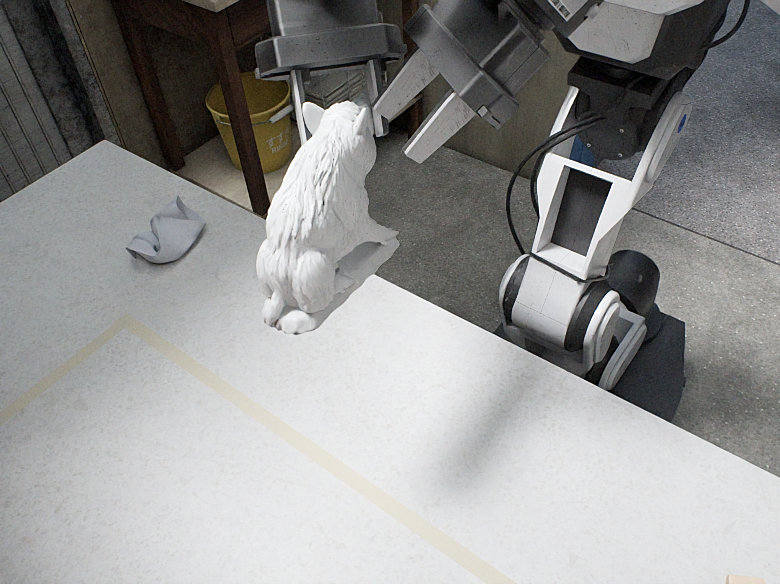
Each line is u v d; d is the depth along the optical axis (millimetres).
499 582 776
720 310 2021
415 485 860
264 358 1008
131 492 877
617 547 794
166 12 1797
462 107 539
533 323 1251
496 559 793
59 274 1152
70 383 998
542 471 863
